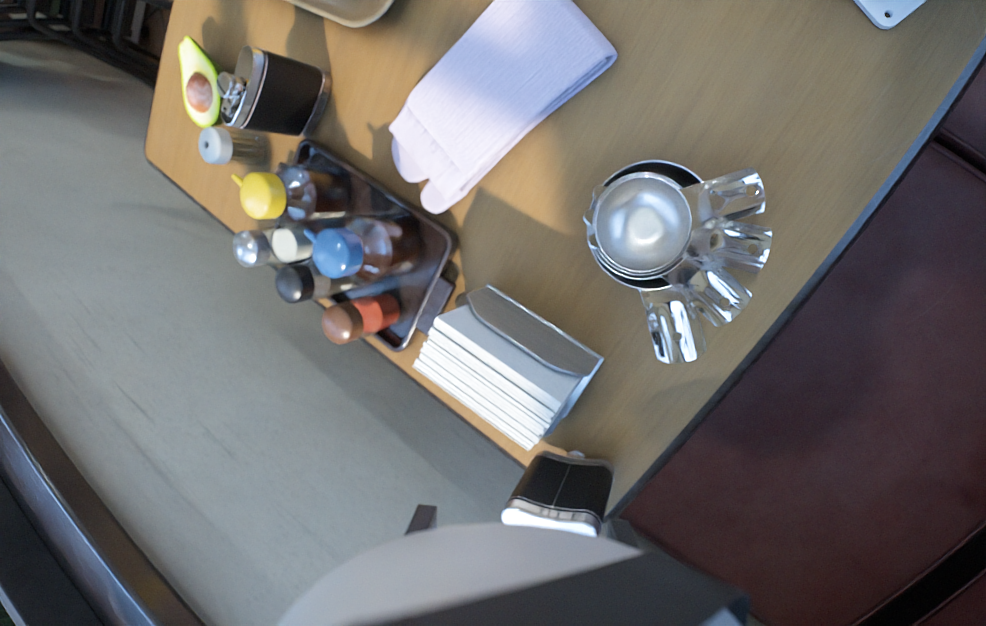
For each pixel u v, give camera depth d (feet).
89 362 1.658
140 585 1.096
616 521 0.301
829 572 1.913
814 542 1.927
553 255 1.191
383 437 2.124
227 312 2.308
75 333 1.727
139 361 1.787
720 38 0.927
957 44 0.751
